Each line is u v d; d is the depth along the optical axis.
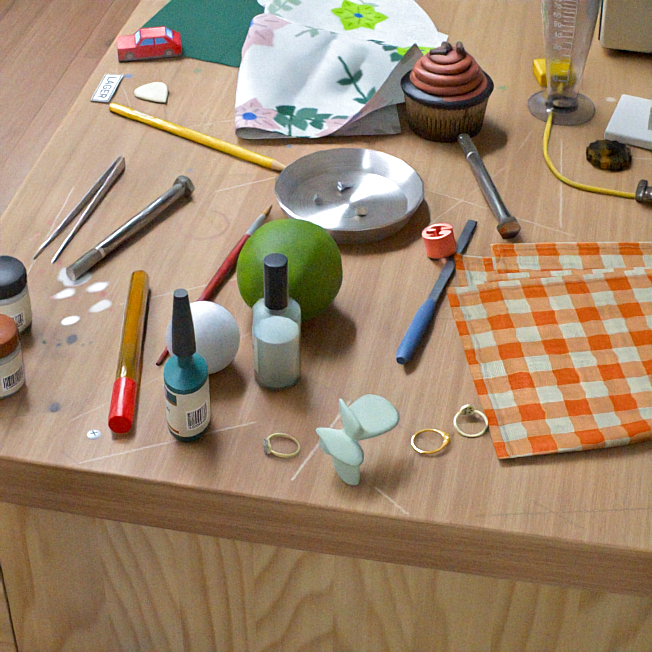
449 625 0.938
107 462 0.895
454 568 0.878
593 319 0.987
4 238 1.063
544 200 1.097
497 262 1.037
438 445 0.906
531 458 0.898
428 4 1.324
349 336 0.982
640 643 0.916
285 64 1.197
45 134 2.677
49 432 0.914
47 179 1.118
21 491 0.913
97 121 1.178
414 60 1.165
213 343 0.927
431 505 0.869
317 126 1.165
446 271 1.026
